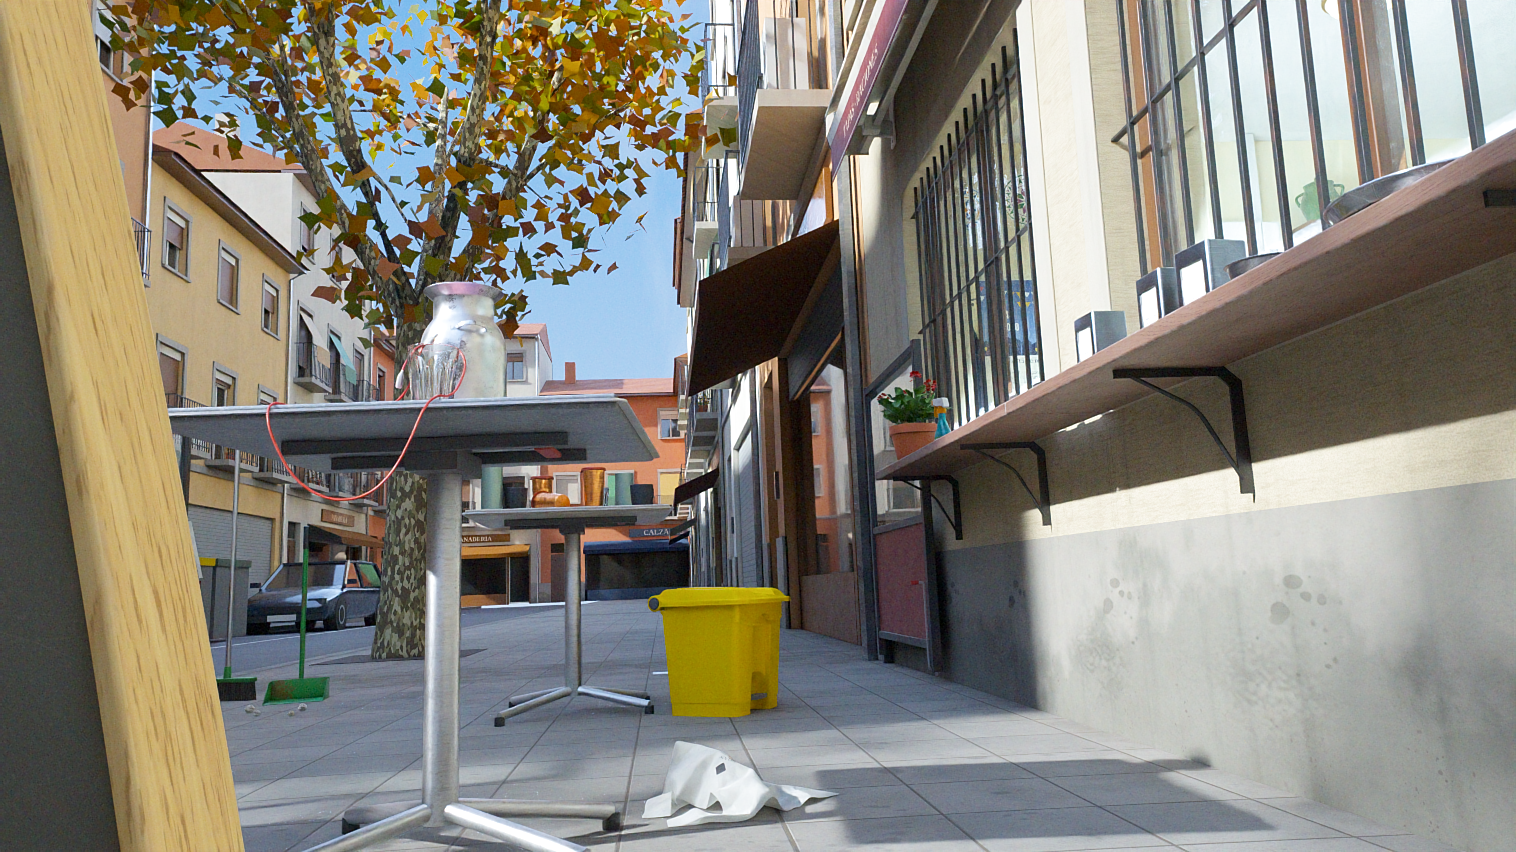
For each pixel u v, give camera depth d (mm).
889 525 5201
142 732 261
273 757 3103
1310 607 1991
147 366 306
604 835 1914
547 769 2653
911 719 3309
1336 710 1927
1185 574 2451
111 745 258
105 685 260
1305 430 1995
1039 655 3410
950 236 5145
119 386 290
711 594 3614
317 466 2112
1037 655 3428
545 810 1887
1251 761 2206
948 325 5008
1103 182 2866
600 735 3229
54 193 287
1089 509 2989
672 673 3654
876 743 2851
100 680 260
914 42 4390
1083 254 2989
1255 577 2168
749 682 3606
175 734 273
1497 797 1574
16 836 226
